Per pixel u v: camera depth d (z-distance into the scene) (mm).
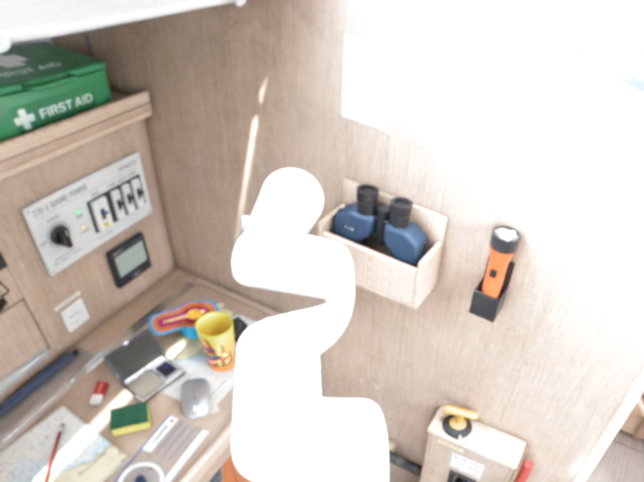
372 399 1467
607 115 783
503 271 1001
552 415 1295
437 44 772
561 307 1066
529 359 1190
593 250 956
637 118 772
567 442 1349
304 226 612
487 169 904
